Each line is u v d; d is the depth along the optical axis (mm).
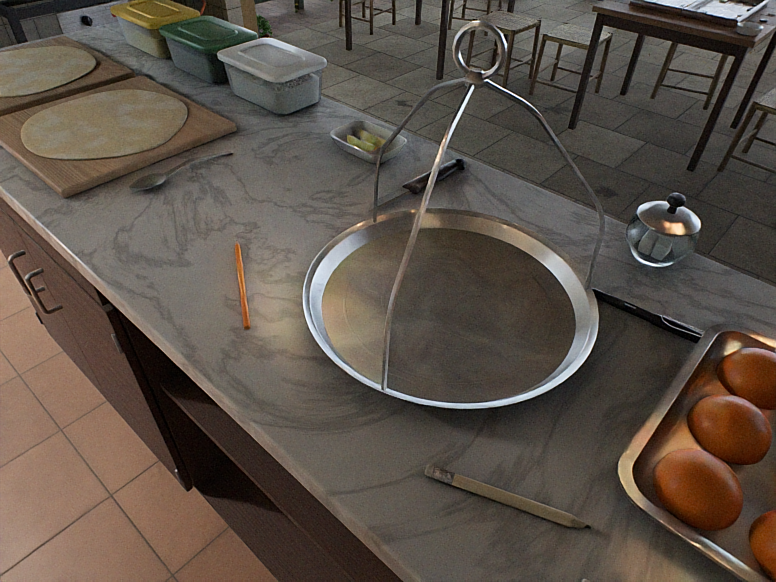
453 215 808
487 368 614
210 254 763
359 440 548
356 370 601
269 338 648
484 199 877
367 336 648
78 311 1146
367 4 4888
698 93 3527
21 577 1315
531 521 490
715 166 2831
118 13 1299
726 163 2755
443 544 474
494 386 596
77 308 1135
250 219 827
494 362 621
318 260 721
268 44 1139
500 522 489
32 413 1659
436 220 810
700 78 3715
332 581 1217
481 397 585
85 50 1299
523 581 452
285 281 724
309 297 670
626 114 3278
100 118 1029
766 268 2222
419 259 756
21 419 1642
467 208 857
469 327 661
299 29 4351
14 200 857
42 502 1453
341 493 507
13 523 1411
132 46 1369
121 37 1417
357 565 860
